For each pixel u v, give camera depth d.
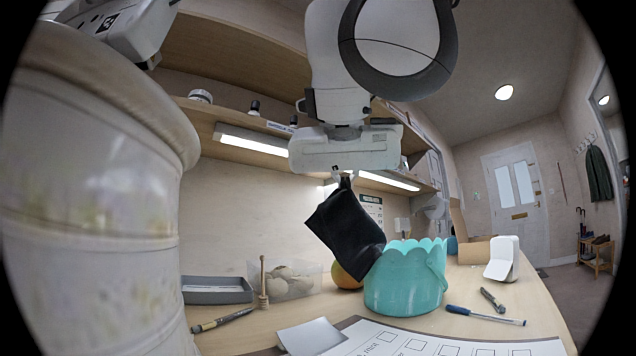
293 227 0.601
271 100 0.659
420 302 0.223
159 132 0.089
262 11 0.751
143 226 0.075
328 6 0.149
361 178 0.700
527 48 0.600
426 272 0.231
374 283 0.278
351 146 0.288
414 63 0.093
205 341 0.152
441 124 2.237
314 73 0.221
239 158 0.496
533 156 1.489
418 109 1.916
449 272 0.407
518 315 0.100
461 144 2.730
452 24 0.071
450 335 0.139
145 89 0.062
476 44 0.884
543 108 1.140
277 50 0.445
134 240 0.065
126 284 0.052
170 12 0.072
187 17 0.278
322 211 0.351
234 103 0.565
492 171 2.175
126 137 0.064
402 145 1.043
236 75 0.526
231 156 0.480
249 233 0.510
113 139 0.055
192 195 0.436
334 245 0.330
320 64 0.201
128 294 0.051
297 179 0.652
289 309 0.296
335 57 0.186
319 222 0.352
